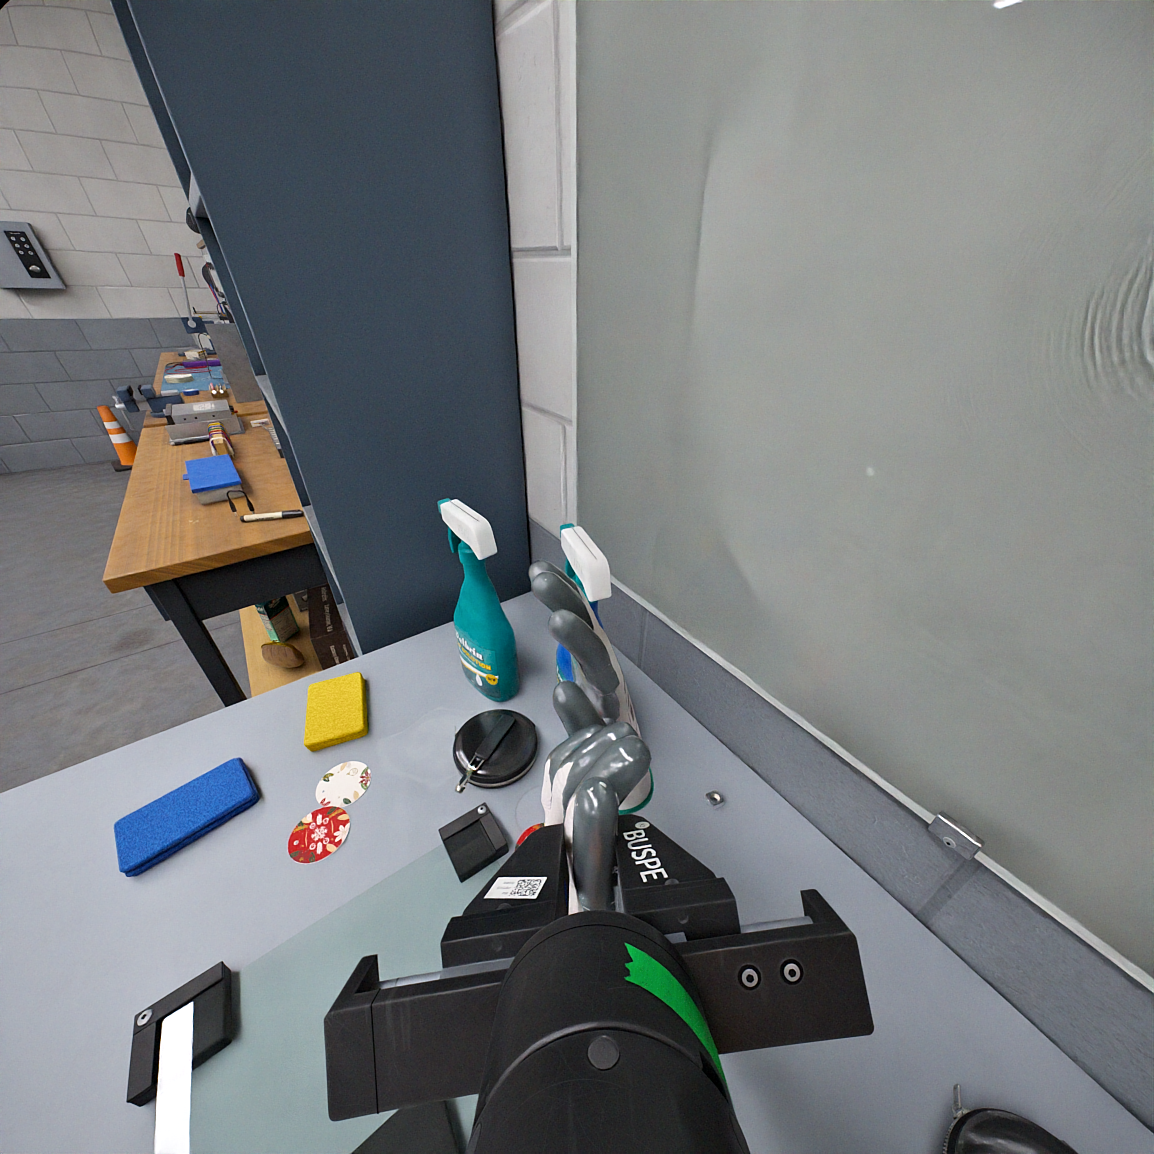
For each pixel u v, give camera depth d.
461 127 0.557
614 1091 0.084
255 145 0.473
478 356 0.688
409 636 0.844
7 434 3.628
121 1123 0.345
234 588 1.072
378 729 0.619
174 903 0.454
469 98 0.550
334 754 0.587
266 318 0.534
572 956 0.117
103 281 3.544
